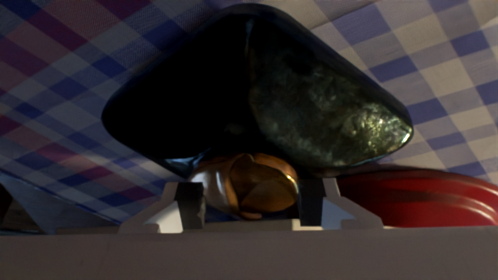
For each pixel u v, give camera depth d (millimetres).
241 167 197
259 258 137
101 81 247
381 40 203
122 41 218
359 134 212
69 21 209
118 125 233
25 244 148
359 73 204
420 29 196
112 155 317
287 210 372
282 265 134
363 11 190
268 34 175
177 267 136
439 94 232
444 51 206
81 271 136
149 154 228
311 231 148
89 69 239
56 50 228
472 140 264
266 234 147
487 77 217
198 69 190
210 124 197
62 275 135
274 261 136
